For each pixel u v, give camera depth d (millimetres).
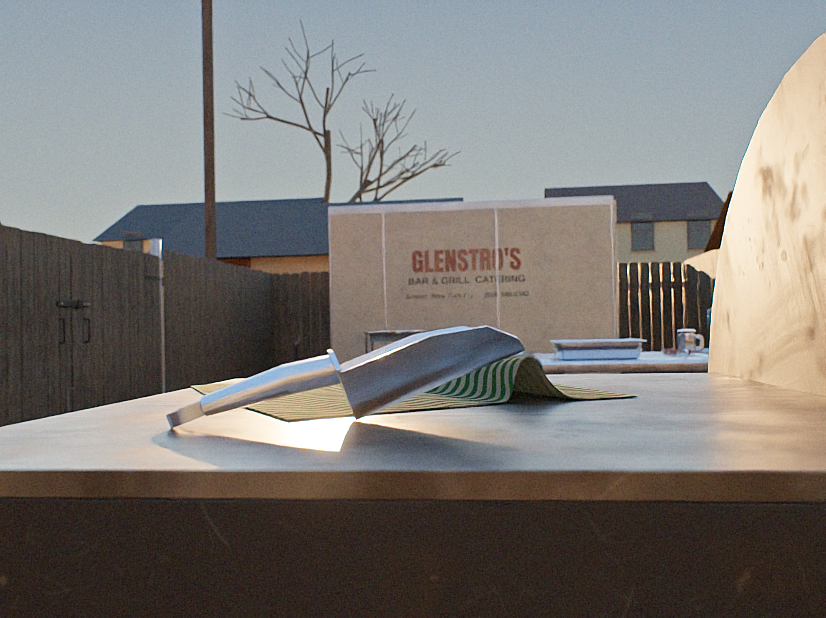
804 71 541
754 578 270
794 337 571
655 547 274
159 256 7224
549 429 385
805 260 547
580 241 7892
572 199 7906
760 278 643
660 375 747
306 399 560
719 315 766
